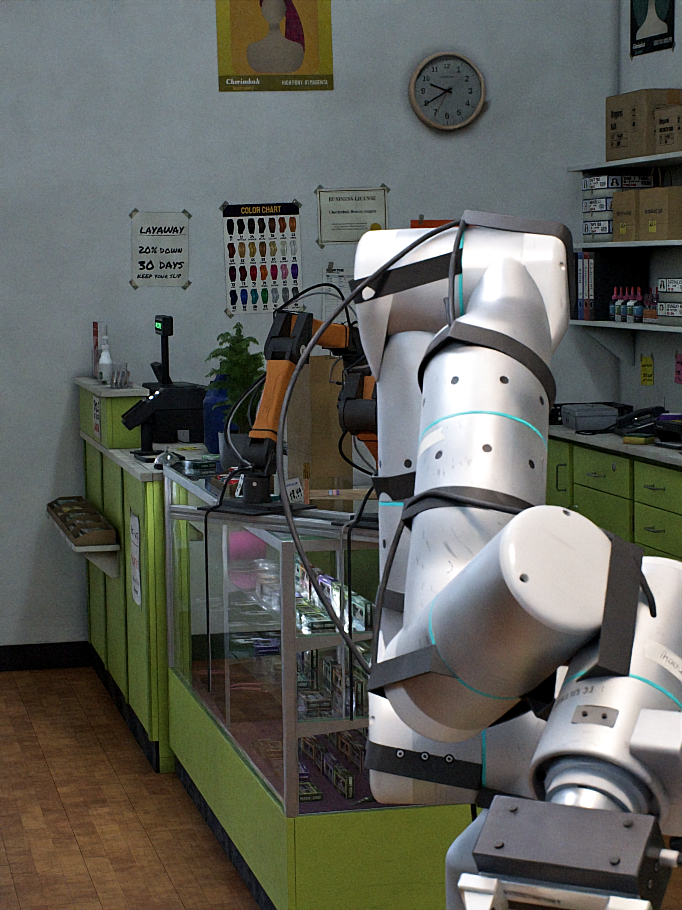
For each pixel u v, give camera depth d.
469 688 1.509
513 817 1.382
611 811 1.363
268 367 4.819
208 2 7.907
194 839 5.594
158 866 5.350
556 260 1.750
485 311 1.701
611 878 1.328
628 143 7.578
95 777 6.287
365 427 4.218
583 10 8.243
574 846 1.350
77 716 7.140
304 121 8.030
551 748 1.399
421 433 1.667
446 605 1.503
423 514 1.603
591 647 1.459
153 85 7.887
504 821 1.381
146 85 7.882
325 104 8.043
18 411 7.882
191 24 7.899
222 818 5.398
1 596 7.929
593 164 7.922
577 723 1.403
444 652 1.505
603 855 1.338
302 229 8.066
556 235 1.763
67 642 7.998
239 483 5.332
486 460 1.604
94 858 5.431
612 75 8.294
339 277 8.115
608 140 7.776
